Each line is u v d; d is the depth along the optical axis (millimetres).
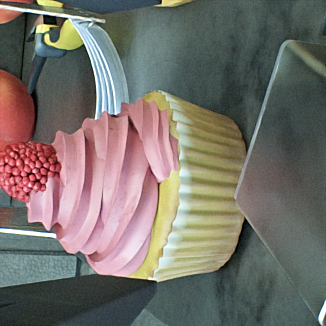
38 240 677
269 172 171
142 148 231
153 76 331
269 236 169
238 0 257
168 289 300
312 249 152
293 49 165
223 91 264
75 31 408
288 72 166
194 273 254
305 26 215
